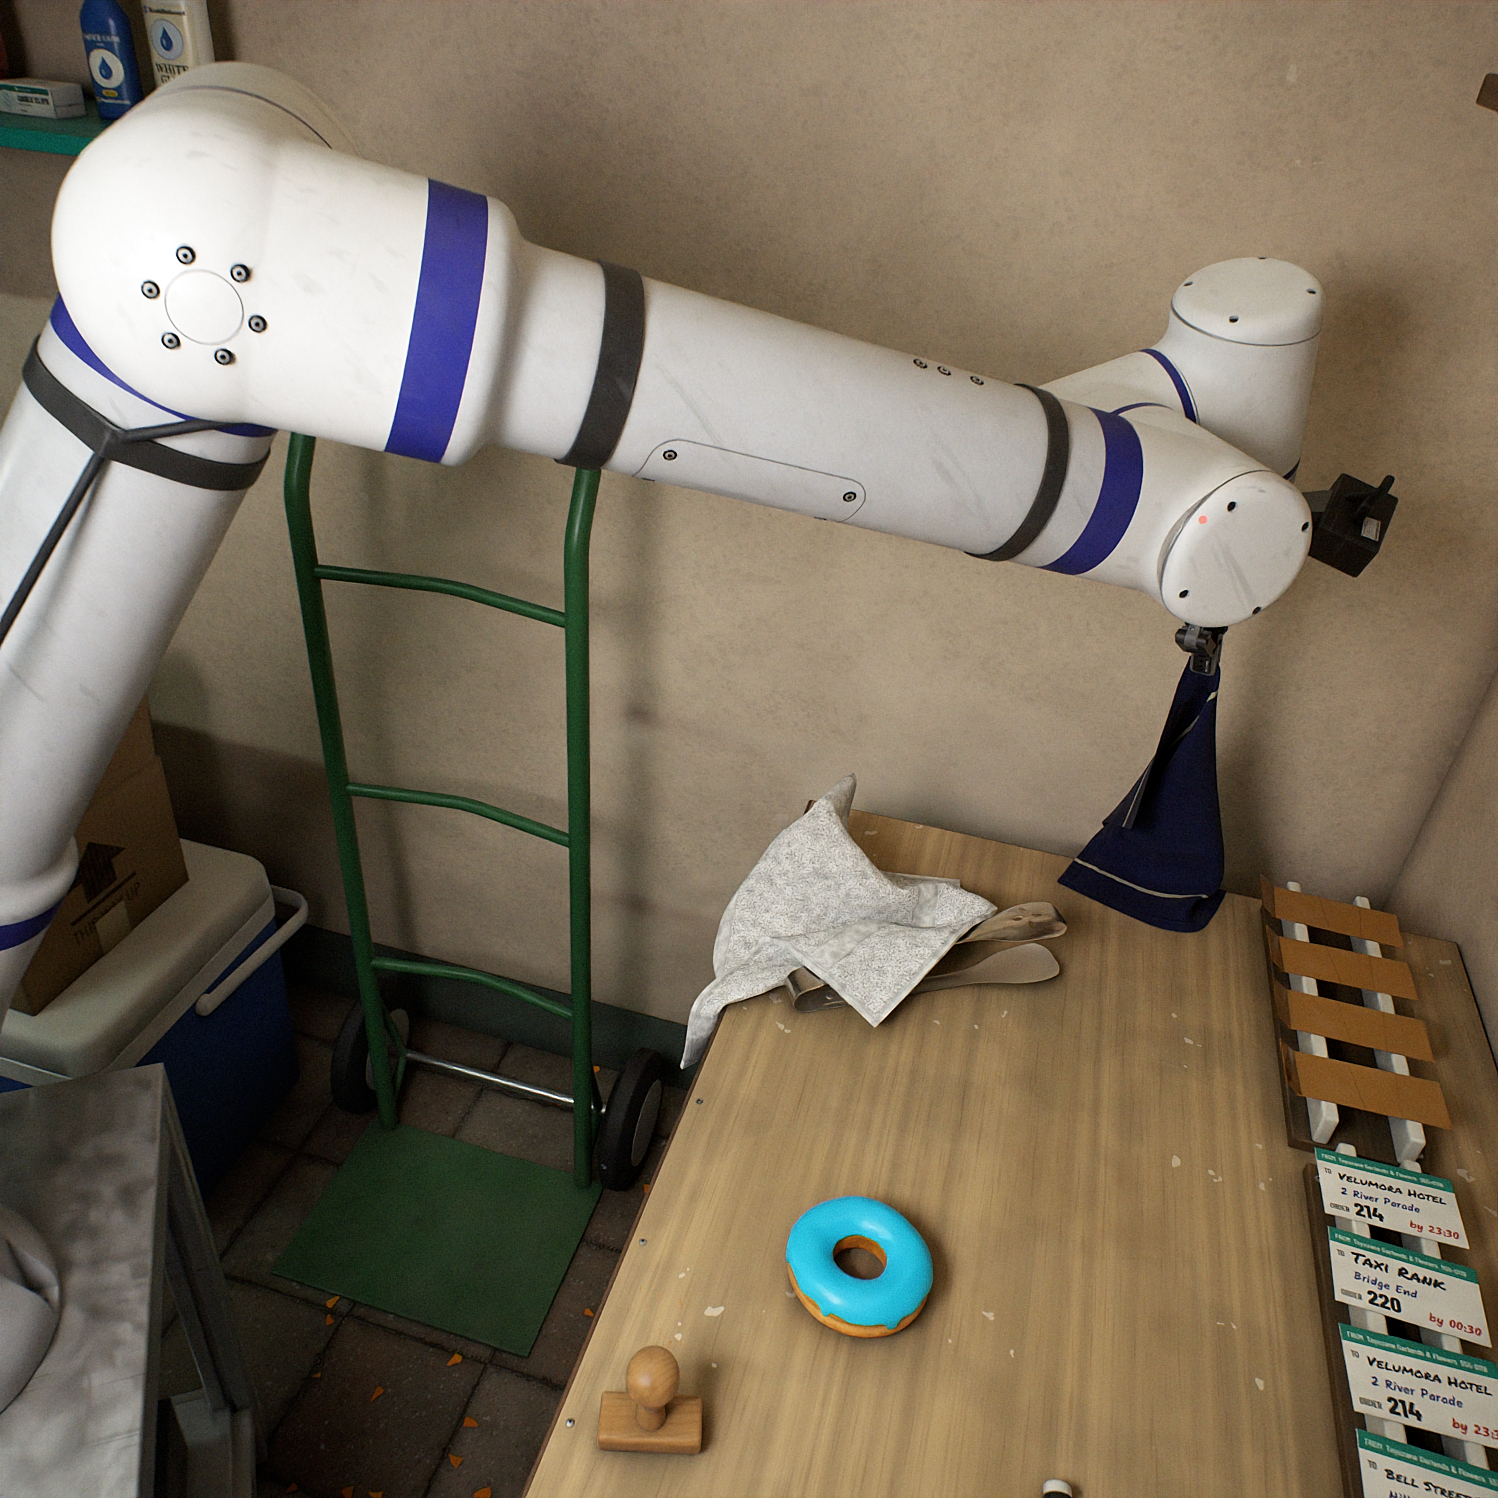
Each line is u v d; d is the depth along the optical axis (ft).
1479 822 3.886
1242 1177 3.022
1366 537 2.919
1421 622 4.003
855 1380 2.526
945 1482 2.368
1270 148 3.438
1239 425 2.771
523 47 3.856
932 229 3.797
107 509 2.213
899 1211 2.874
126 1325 2.858
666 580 4.723
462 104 4.000
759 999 3.423
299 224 1.660
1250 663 4.239
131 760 4.764
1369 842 4.466
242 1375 4.222
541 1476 2.328
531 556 4.839
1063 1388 2.541
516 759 5.417
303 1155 5.768
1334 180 3.435
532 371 1.852
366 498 4.916
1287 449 2.869
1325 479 3.856
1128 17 3.372
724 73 3.732
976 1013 3.434
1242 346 2.650
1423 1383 2.454
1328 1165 2.895
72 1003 4.662
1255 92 3.380
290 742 5.758
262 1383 4.863
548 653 5.064
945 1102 3.158
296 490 4.043
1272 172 3.467
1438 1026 3.514
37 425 2.169
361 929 5.141
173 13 3.746
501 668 5.174
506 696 5.246
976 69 3.539
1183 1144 3.095
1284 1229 2.903
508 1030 6.400
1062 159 3.597
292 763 5.828
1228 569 2.359
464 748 5.469
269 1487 4.544
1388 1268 2.671
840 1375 2.532
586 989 4.951
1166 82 3.426
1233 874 4.696
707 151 3.863
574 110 3.912
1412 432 3.715
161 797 4.991
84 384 2.119
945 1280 2.731
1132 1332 2.656
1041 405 2.214
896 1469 2.382
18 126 3.732
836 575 4.508
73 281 1.659
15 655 2.324
